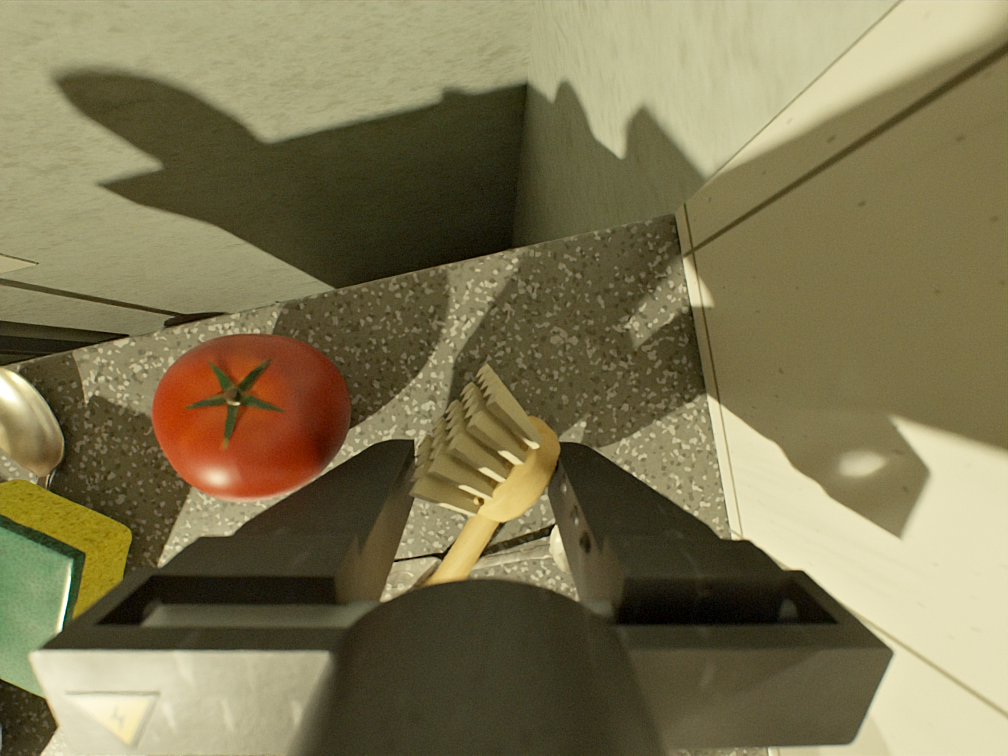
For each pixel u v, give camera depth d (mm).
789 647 67
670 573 75
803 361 116
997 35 61
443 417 166
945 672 92
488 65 376
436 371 176
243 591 73
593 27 220
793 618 82
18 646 158
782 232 113
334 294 173
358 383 176
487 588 58
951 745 95
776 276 119
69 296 675
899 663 105
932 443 85
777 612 78
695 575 75
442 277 173
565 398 177
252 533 94
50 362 176
